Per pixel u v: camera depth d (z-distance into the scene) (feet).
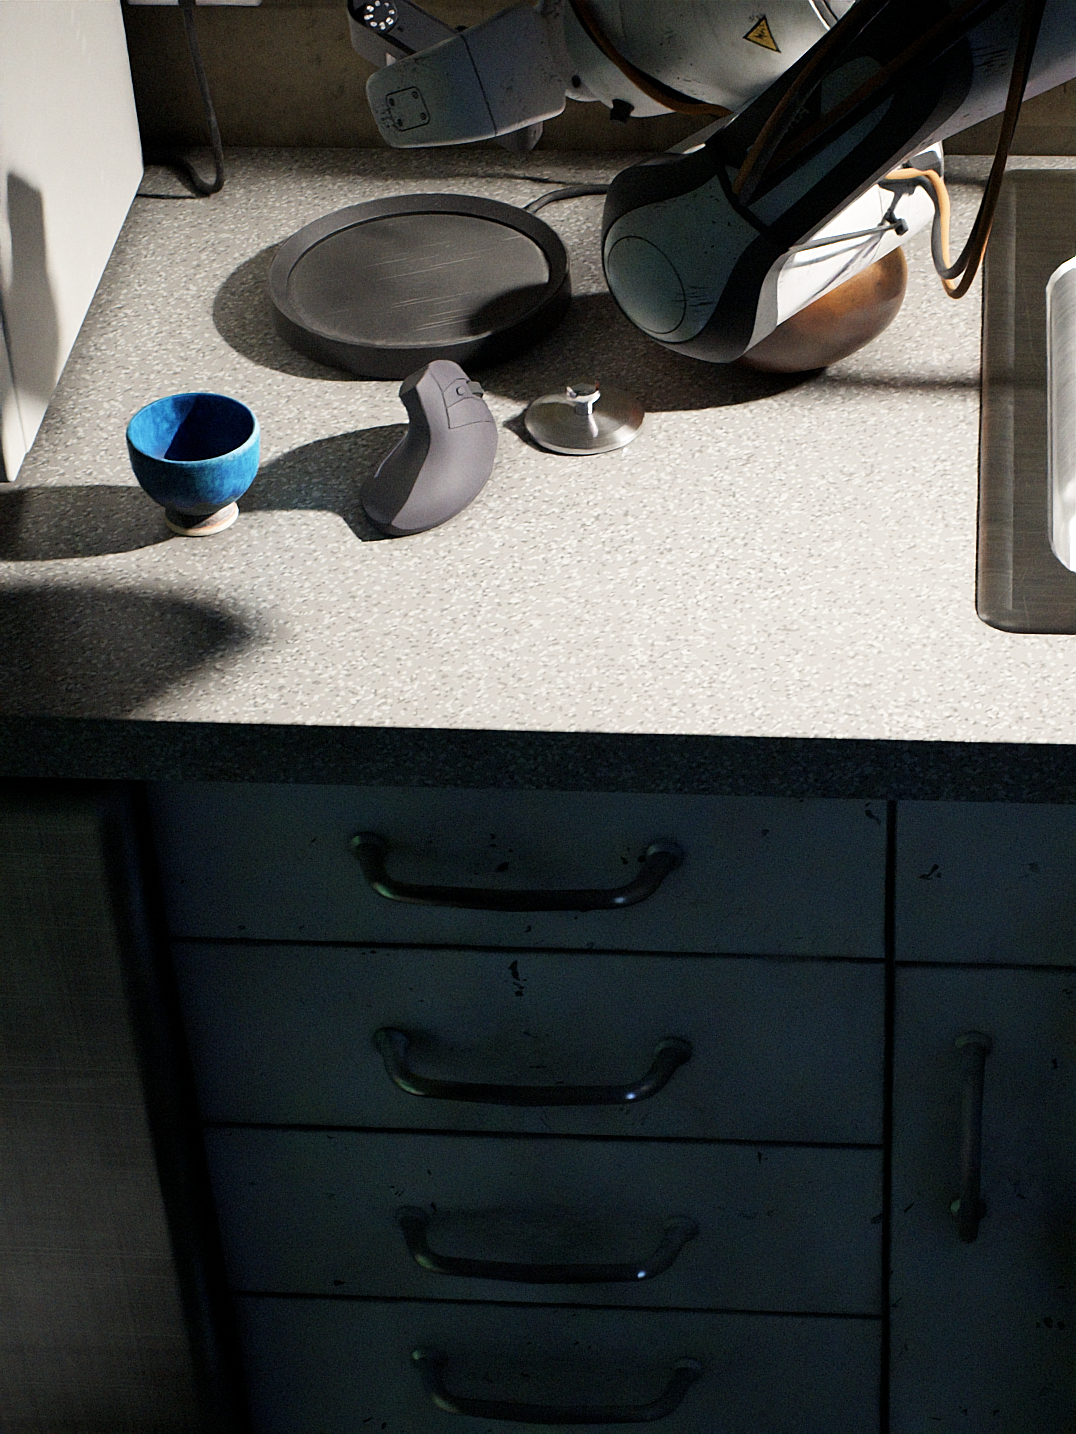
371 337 6.478
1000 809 5.808
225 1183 6.540
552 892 5.834
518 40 5.468
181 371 6.503
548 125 7.112
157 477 5.944
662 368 6.461
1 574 5.997
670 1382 6.728
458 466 6.067
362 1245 6.621
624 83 5.378
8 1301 6.607
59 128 6.350
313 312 6.555
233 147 7.187
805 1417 6.840
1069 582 5.873
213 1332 6.699
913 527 6.028
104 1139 6.301
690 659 5.746
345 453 6.266
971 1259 6.514
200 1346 6.659
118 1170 6.351
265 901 6.072
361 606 5.891
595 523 6.067
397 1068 6.182
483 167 7.089
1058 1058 6.164
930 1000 6.099
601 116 7.089
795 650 5.757
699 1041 6.207
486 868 5.982
